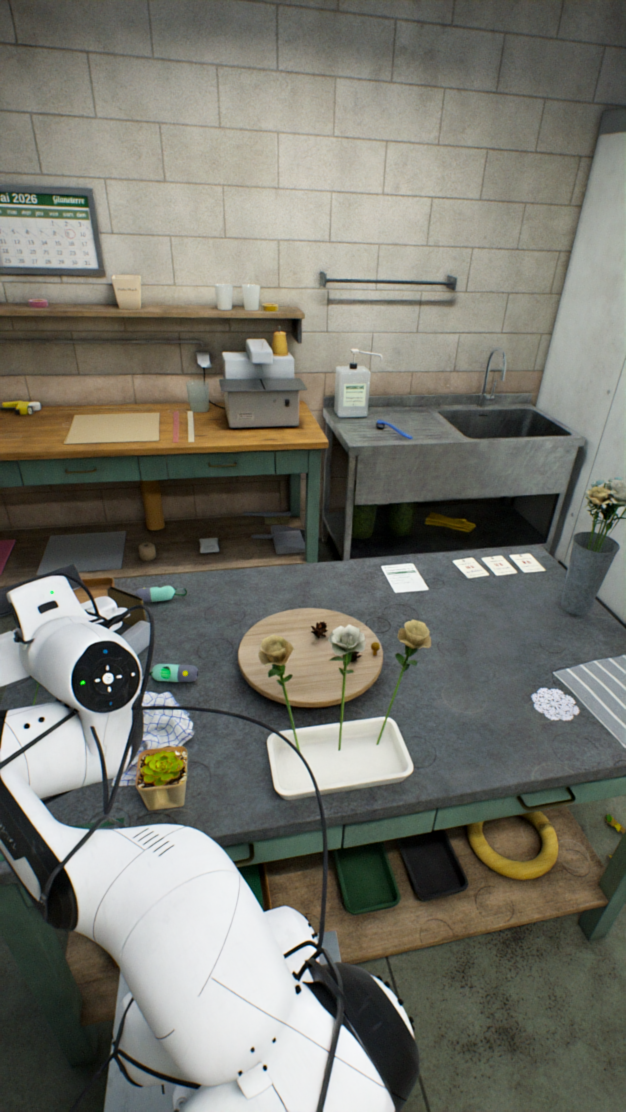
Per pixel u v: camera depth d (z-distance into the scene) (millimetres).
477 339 3354
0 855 1014
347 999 449
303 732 1238
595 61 2757
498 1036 1594
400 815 1222
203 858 483
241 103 2549
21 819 507
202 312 2779
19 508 3288
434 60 2619
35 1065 1493
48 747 592
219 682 1396
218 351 3077
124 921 449
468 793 1173
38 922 1162
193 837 506
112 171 2576
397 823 1236
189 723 1274
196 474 2763
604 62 2767
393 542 3432
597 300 3036
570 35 2681
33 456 2519
